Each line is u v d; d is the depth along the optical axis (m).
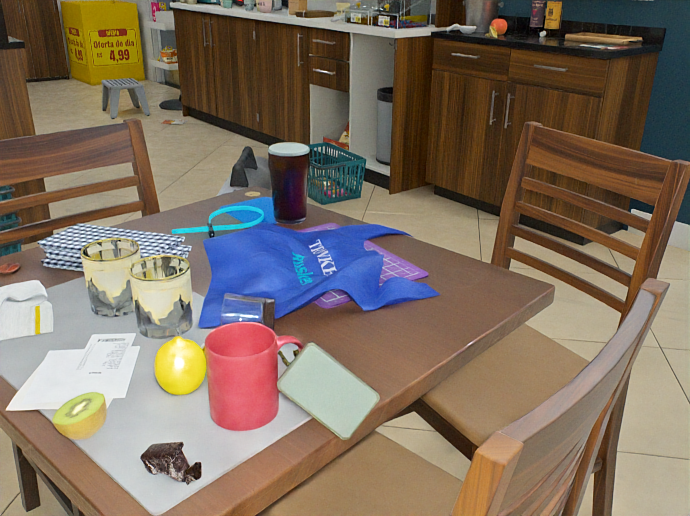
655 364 2.293
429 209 3.682
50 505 1.678
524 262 1.626
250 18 4.542
